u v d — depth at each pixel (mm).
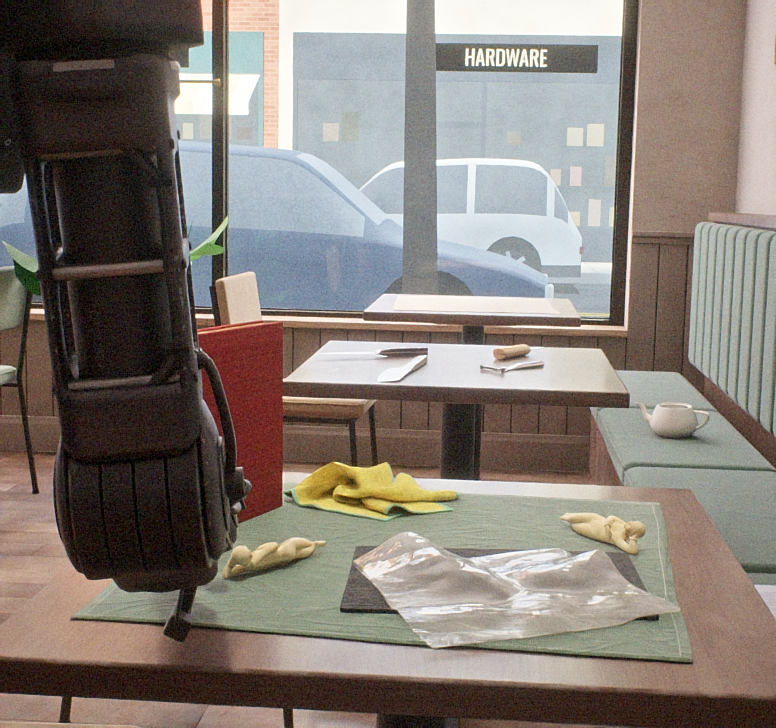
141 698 942
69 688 945
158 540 639
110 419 627
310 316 5194
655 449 3225
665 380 4441
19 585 3478
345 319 5123
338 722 2628
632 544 1244
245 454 1330
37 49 583
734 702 905
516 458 5065
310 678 928
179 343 623
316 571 1168
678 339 4966
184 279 622
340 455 5122
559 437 5046
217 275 5201
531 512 1401
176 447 635
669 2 4798
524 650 978
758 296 3431
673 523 1374
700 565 1220
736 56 4805
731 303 3853
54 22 564
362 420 5112
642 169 4889
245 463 1331
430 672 934
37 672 945
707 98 4834
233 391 1301
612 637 1010
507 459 5069
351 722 2630
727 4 4782
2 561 3696
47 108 584
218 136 5124
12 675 947
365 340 5067
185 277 623
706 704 907
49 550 3817
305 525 1329
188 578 733
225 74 5126
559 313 3756
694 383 4984
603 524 1289
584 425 5041
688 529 1351
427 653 972
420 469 5037
